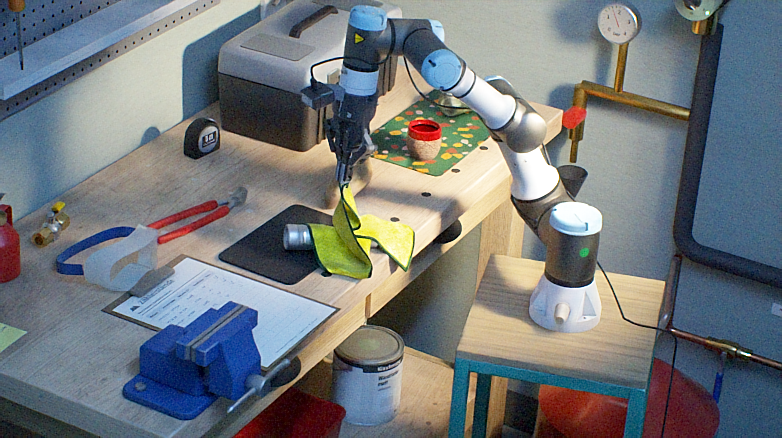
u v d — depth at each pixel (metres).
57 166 3.273
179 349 2.657
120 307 2.959
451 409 3.191
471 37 3.911
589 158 3.885
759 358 3.807
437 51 2.916
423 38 2.962
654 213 3.859
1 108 3.043
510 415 4.265
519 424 4.262
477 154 3.545
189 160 3.447
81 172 3.346
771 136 3.655
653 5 3.670
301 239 3.131
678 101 3.727
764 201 3.720
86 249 3.126
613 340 3.191
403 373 4.004
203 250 3.147
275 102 3.476
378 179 3.425
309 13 3.655
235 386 2.683
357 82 3.010
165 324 2.922
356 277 3.085
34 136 3.187
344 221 3.109
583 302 3.202
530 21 3.824
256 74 3.469
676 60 3.692
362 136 3.046
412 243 3.229
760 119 3.652
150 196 3.310
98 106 3.335
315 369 3.996
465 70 2.956
